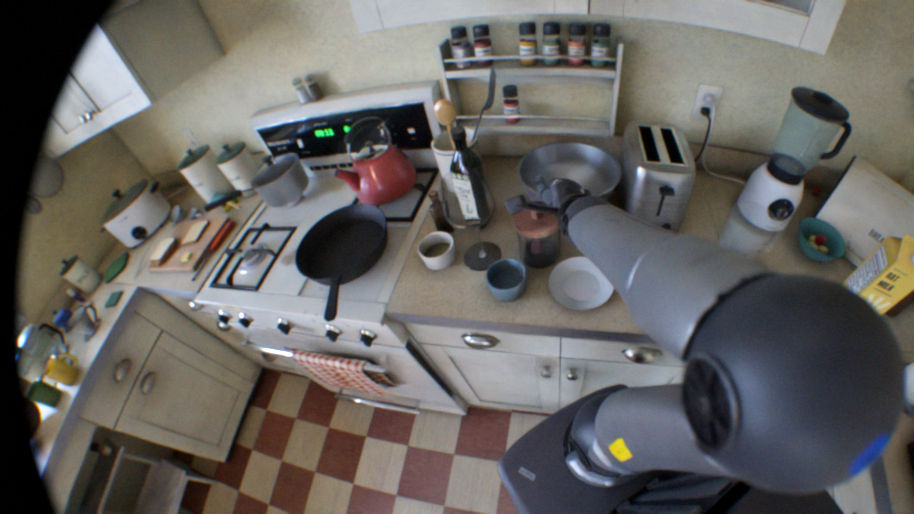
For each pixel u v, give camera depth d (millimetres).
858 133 766
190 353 1091
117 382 753
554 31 670
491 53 738
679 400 173
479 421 1484
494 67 755
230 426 1300
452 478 1347
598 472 427
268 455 1364
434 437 1444
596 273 762
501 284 755
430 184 985
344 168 1048
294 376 1602
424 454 1402
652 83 801
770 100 767
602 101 869
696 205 900
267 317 818
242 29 655
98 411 670
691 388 138
